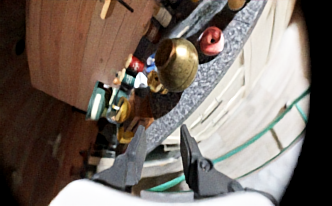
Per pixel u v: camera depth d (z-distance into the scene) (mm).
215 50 230
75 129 3753
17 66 1201
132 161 61
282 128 253
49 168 1826
